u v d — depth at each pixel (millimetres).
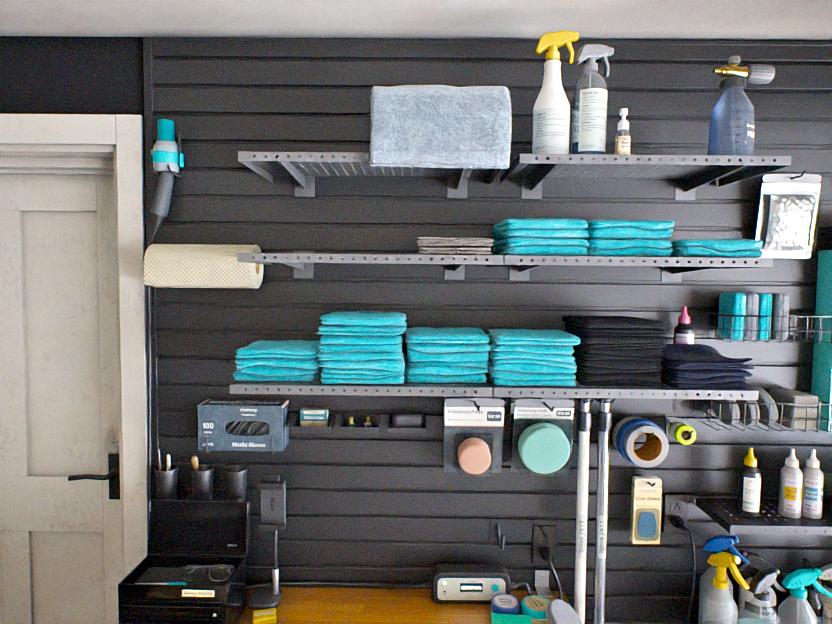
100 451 1778
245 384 1281
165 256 1428
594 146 1310
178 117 1541
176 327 1575
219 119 1541
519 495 1594
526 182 1541
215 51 1530
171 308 1572
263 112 1539
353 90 1533
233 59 1545
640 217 1546
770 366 1567
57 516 1778
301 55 1529
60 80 1557
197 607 1330
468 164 1220
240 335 1575
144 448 1594
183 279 1425
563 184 1543
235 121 1541
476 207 1548
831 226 1543
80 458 1780
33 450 1780
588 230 1304
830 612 1498
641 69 1523
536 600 1450
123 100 1559
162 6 1371
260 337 1575
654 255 1285
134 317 1572
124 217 1557
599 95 1304
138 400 1586
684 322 1502
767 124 1528
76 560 1800
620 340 1282
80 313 1754
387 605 1509
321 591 1573
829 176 1549
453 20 1431
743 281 1555
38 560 1801
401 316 1304
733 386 1281
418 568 1614
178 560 1489
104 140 1545
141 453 1595
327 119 1538
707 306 1558
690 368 1272
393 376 1291
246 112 1540
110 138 1544
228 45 1529
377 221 1553
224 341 1576
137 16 1426
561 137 1299
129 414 1589
